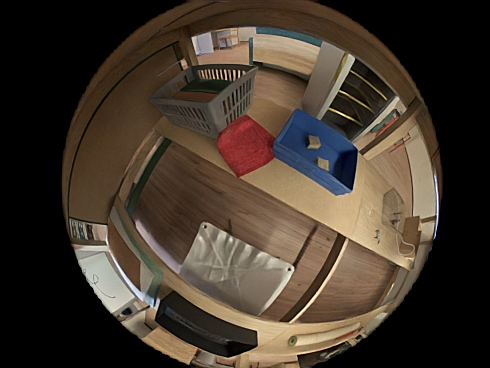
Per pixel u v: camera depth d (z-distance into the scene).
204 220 0.680
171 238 0.640
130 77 0.170
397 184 0.725
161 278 0.269
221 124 0.339
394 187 0.716
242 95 0.347
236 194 0.724
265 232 0.661
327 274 0.308
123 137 0.346
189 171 0.768
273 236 0.654
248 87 0.346
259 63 1.107
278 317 0.466
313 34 0.120
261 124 0.447
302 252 0.620
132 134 0.399
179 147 0.826
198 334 0.176
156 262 0.296
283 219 0.681
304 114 0.369
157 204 0.702
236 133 0.412
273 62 0.900
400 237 0.268
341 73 0.281
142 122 0.427
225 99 0.277
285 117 0.461
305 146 0.416
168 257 0.598
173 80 0.322
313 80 0.604
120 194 0.396
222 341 0.165
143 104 0.364
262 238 0.652
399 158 0.846
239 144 0.403
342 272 0.548
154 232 0.643
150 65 0.222
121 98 0.205
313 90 0.636
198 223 0.674
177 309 0.179
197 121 0.342
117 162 0.363
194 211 0.694
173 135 0.445
